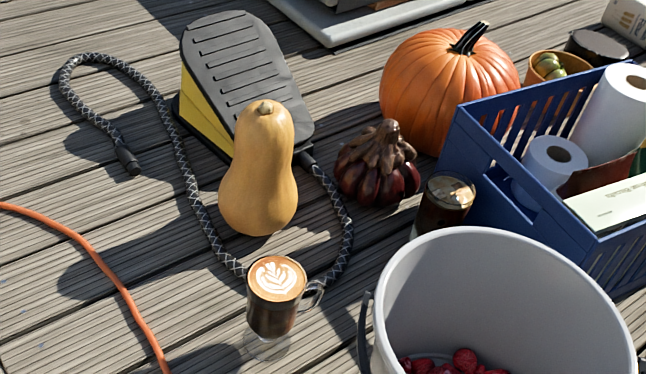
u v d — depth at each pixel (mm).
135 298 964
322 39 1457
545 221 928
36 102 1235
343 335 965
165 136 1216
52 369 870
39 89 1262
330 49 1485
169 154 1185
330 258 1065
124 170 1142
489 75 1165
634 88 1105
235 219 1018
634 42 1688
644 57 1654
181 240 1050
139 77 1299
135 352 903
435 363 942
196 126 1220
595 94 1147
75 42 1383
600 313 756
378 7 1541
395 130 1076
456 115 1037
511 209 982
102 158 1155
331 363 930
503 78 1176
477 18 1681
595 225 886
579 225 876
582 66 1459
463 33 1234
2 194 1068
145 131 1218
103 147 1174
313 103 1345
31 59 1324
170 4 1537
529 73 1420
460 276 849
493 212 1019
